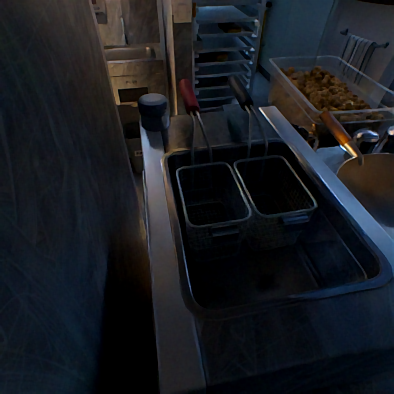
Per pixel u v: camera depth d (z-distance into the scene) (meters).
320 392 0.421
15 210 0.160
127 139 1.891
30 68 0.212
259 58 3.747
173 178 0.518
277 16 3.136
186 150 0.503
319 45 3.209
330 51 2.271
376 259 0.338
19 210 0.165
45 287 0.184
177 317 0.286
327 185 0.435
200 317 0.284
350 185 0.683
